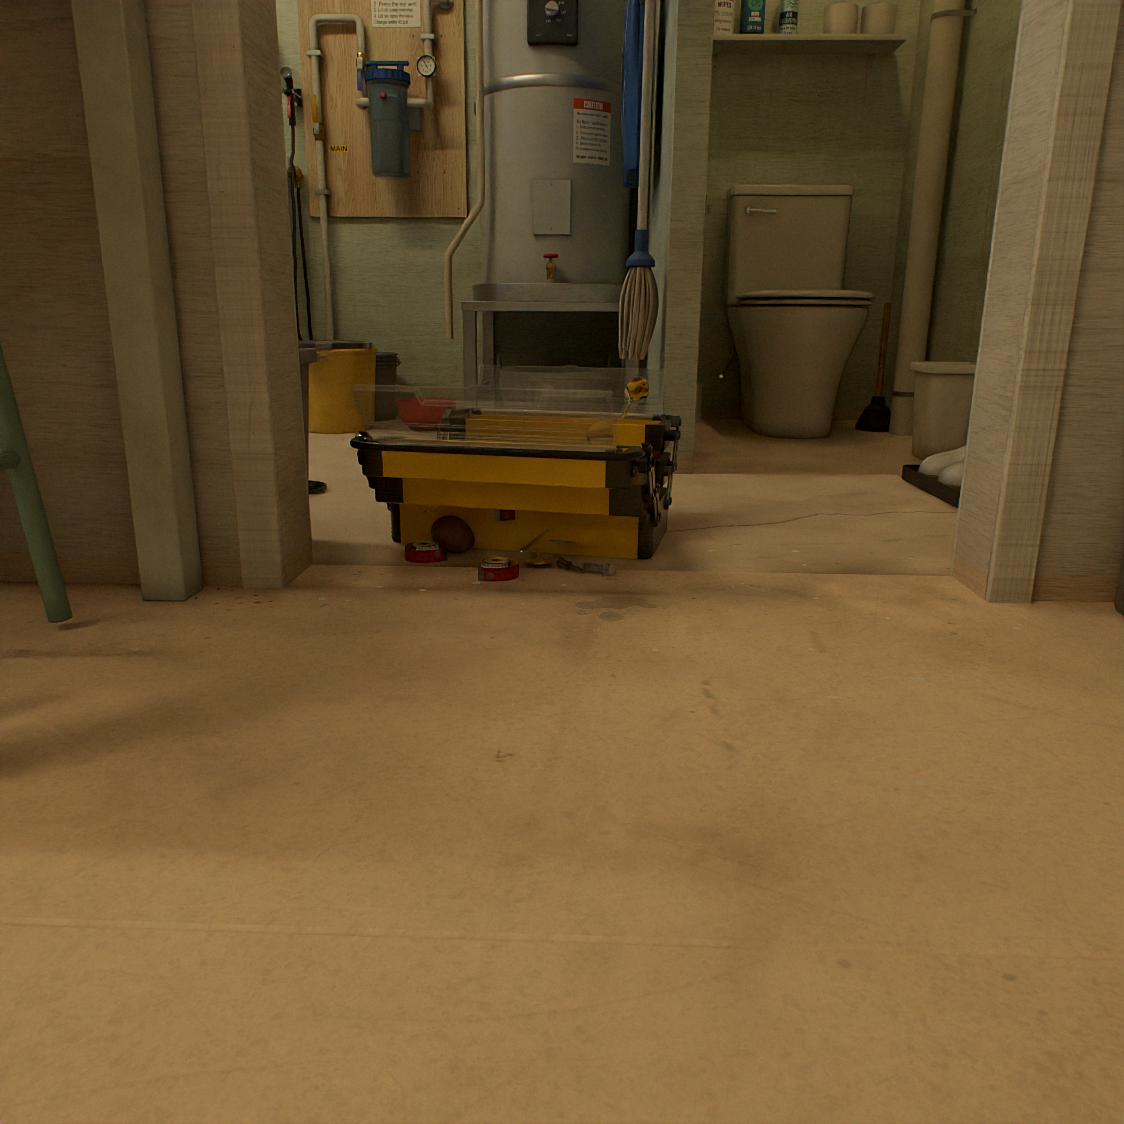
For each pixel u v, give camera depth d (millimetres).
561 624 1145
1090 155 1097
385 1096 451
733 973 538
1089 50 1068
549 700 918
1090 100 1082
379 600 1235
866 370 3431
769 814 711
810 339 2772
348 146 3271
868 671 1001
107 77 1052
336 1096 451
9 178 1161
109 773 765
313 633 1105
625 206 2951
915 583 1337
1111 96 1090
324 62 3201
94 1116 439
